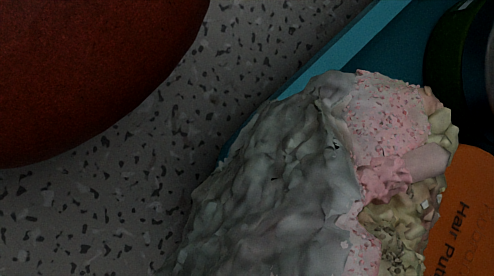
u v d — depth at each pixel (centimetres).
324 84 13.2
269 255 11.2
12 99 16.3
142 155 23.3
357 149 12.4
